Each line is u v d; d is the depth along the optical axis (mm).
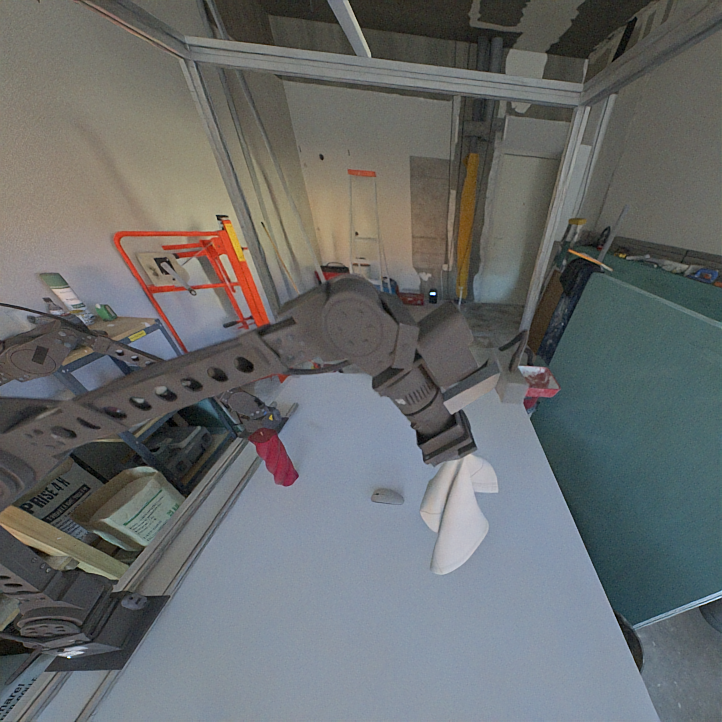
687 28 470
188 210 2115
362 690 539
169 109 1954
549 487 965
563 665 590
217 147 869
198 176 2207
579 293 1750
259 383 2734
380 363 258
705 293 1743
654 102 2505
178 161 2027
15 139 1220
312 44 3325
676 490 1046
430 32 3235
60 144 1371
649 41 554
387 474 960
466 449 339
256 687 532
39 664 946
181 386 247
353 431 1121
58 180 1364
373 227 4582
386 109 3707
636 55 600
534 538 812
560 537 820
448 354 274
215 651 568
